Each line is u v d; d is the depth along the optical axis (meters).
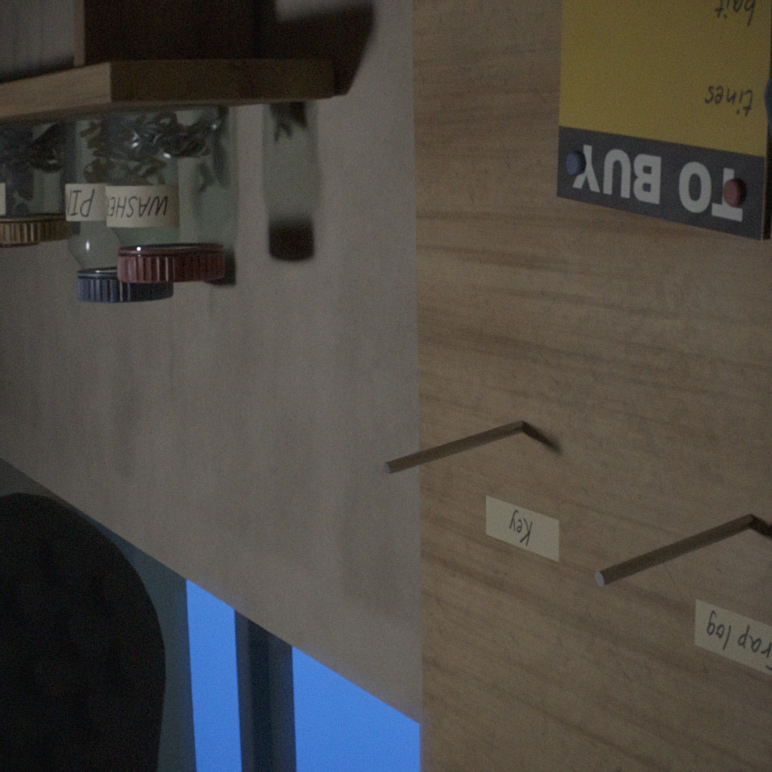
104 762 0.094
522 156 0.701
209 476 1.125
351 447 0.927
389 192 0.864
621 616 0.664
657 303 0.625
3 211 1.198
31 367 1.518
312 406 0.968
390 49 0.850
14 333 1.566
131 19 0.950
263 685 1.321
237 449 1.076
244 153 1.029
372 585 0.915
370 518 0.912
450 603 0.792
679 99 0.596
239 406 1.067
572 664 0.699
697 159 0.590
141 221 0.923
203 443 1.130
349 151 0.901
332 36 0.907
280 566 1.027
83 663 0.096
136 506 1.271
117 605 0.100
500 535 0.744
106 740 0.095
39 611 0.094
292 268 0.979
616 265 0.647
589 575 0.683
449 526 0.786
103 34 0.944
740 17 0.559
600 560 0.674
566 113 0.663
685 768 0.631
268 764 1.332
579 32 0.649
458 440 0.707
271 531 1.036
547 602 0.714
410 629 0.878
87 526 0.102
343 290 0.921
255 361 1.039
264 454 1.036
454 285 0.763
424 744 0.828
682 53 0.591
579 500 0.685
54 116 1.105
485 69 0.721
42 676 0.092
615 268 0.648
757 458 0.580
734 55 0.565
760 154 0.558
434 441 0.792
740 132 0.567
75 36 0.951
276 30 0.972
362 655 0.932
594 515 0.676
